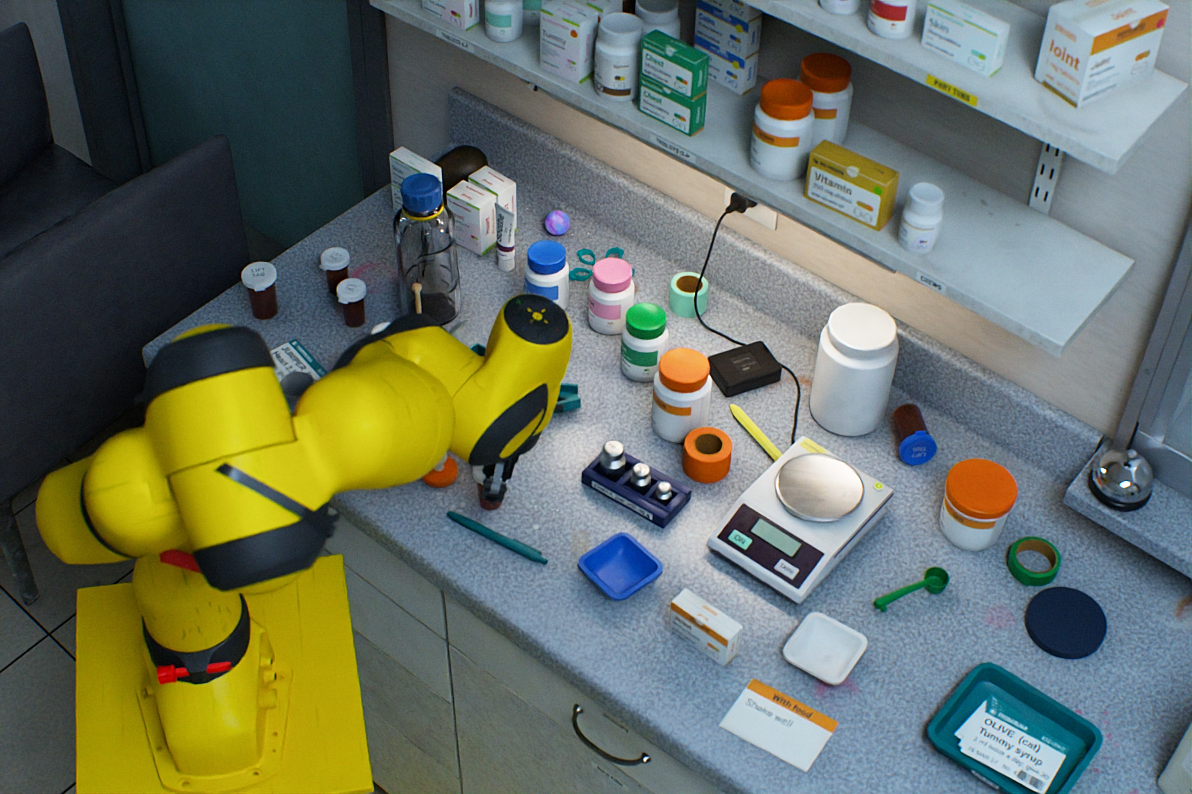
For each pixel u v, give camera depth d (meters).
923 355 1.962
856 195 1.672
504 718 1.987
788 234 2.041
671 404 1.914
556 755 1.944
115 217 2.570
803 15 1.552
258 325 2.102
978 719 1.664
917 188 1.627
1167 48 1.500
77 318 2.594
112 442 1.249
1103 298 1.616
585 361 2.063
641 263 2.205
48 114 3.135
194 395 1.187
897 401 2.021
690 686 1.703
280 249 3.210
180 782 1.659
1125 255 1.684
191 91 3.104
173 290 2.766
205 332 1.203
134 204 2.594
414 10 1.991
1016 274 1.639
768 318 2.123
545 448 1.952
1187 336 1.651
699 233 2.125
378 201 2.296
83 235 2.530
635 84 1.834
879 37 1.524
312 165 2.941
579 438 1.965
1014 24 1.554
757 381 2.020
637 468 1.870
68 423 2.696
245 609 1.671
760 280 2.095
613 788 1.886
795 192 1.729
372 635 2.132
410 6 1.998
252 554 1.185
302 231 3.107
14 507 3.031
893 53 1.504
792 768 1.629
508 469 1.797
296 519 1.207
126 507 1.229
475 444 1.544
